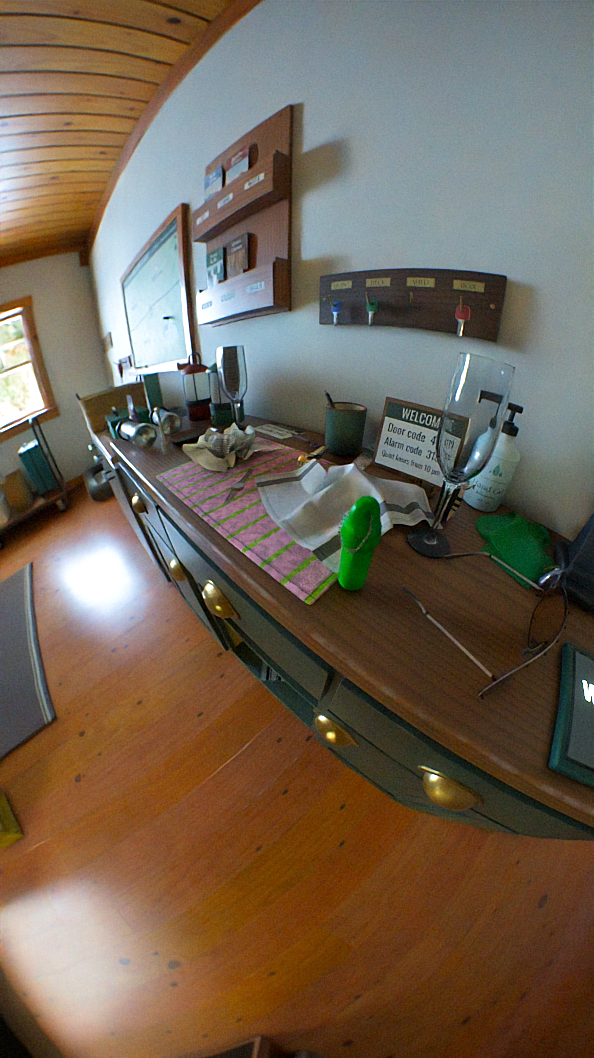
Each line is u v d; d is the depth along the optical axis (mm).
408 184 167
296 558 273
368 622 218
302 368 553
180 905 258
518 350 253
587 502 274
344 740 333
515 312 222
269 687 826
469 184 120
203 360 795
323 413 587
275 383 636
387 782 433
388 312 341
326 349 483
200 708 855
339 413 431
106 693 833
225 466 421
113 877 270
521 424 309
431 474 396
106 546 1562
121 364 1469
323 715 361
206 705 868
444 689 166
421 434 381
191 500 359
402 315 330
